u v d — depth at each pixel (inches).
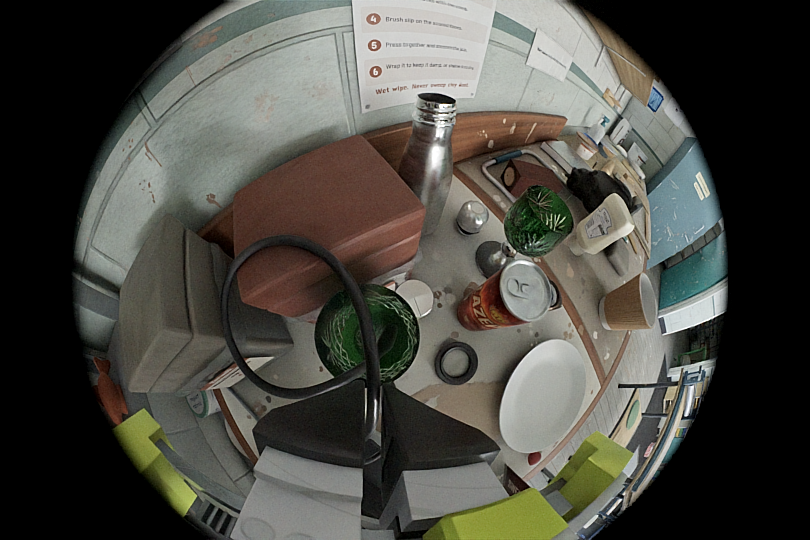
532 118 12.06
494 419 7.74
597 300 10.00
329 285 5.77
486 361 8.89
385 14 2.57
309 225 4.56
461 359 8.95
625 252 10.15
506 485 5.26
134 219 2.69
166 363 2.43
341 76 5.08
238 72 2.44
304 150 7.60
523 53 5.35
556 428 6.78
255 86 3.46
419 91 7.35
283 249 4.32
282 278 4.15
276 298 4.66
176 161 3.28
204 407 9.65
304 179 5.16
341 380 3.59
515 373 7.98
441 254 10.87
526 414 7.56
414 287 9.50
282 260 4.22
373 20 2.78
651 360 29.45
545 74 7.36
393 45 4.31
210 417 12.12
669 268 39.08
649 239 12.68
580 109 13.75
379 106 7.37
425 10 2.55
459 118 9.59
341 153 5.58
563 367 8.35
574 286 10.36
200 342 3.29
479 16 2.75
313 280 4.97
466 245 11.12
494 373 8.66
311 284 5.15
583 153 16.61
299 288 4.91
